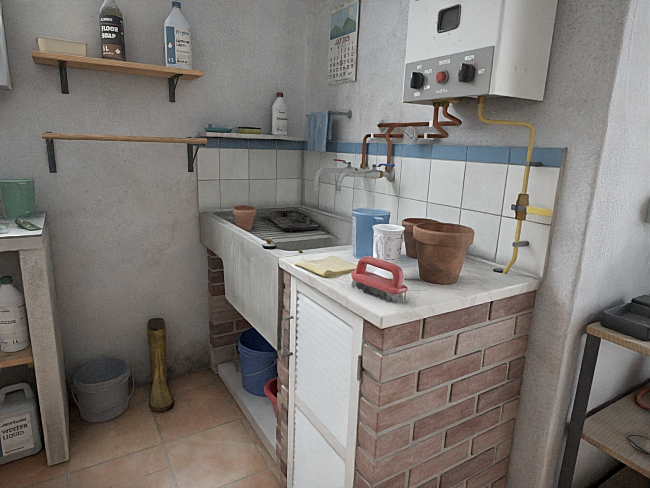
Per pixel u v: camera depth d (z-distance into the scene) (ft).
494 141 4.114
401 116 5.204
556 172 3.559
